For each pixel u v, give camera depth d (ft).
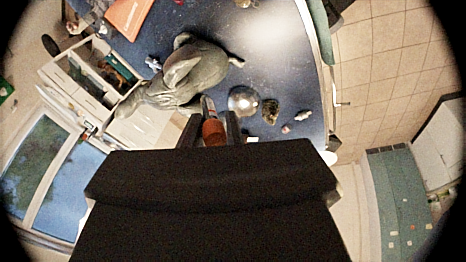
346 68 2.646
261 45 0.958
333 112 1.439
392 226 2.404
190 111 0.918
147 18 0.877
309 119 1.489
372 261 2.495
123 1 0.686
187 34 0.895
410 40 1.217
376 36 1.672
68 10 2.069
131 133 3.704
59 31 2.265
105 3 0.456
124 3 0.703
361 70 2.484
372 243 2.992
